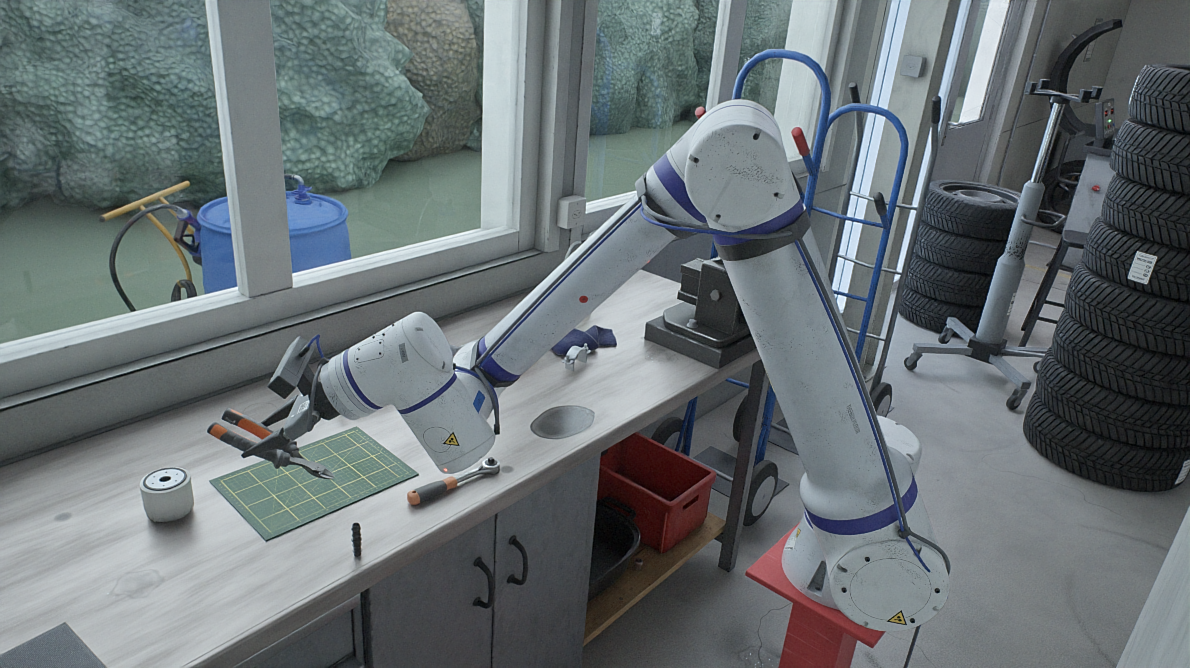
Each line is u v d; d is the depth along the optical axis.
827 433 1.074
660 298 2.479
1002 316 4.090
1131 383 3.203
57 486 1.445
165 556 1.308
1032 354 4.080
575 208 2.440
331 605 1.280
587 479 1.806
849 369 1.057
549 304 1.230
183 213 2.894
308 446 1.613
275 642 1.238
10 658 1.100
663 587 2.635
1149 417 3.222
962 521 3.089
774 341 1.041
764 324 1.037
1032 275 5.864
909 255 3.368
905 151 2.802
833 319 1.036
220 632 1.176
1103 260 3.238
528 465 1.619
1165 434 3.239
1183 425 3.228
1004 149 6.126
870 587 1.130
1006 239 4.485
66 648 1.122
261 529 1.380
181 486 1.365
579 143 2.422
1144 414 3.228
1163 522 3.187
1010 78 5.744
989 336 4.144
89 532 1.344
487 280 2.316
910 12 3.528
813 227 3.919
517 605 1.753
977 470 3.426
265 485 1.490
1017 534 3.042
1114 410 3.276
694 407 3.107
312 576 1.293
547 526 1.743
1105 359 3.247
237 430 1.650
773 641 2.460
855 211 4.464
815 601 1.383
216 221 2.814
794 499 3.134
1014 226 3.952
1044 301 4.477
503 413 1.792
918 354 4.186
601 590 2.328
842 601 1.146
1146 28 7.913
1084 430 3.394
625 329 2.251
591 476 1.815
